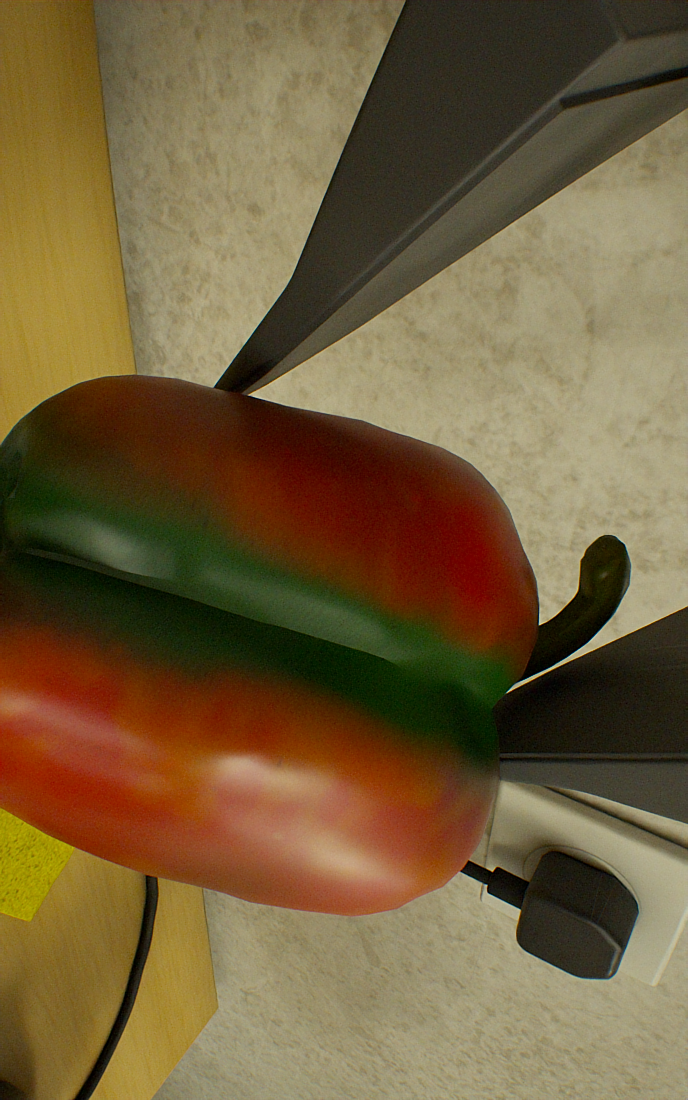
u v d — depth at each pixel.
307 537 0.102
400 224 0.095
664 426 0.248
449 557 0.111
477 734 0.120
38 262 0.274
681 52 0.090
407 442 0.121
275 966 0.557
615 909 0.324
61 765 0.094
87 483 0.097
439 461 0.120
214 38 0.263
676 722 0.113
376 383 0.293
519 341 0.259
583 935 0.323
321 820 0.102
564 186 0.129
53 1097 0.440
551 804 0.337
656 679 0.126
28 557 0.098
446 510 0.114
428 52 0.083
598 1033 0.409
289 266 0.289
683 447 0.248
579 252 0.237
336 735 0.100
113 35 0.281
